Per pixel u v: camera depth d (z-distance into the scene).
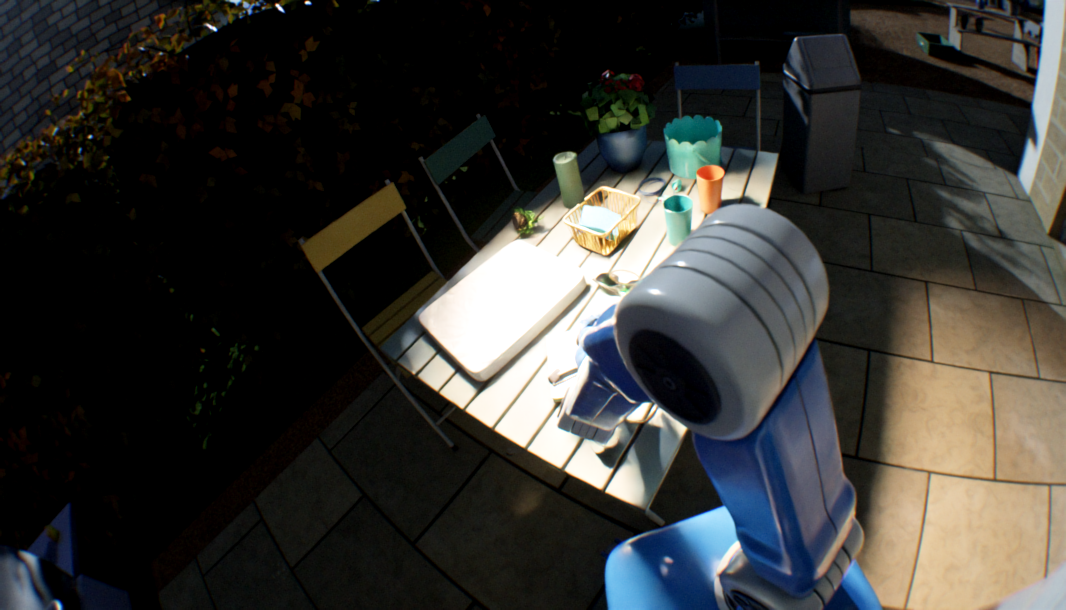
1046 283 0.881
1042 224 1.111
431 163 1.570
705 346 0.155
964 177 1.675
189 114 1.434
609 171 1.346
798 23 3.759
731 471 0.194
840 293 1.458
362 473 1.316
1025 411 0.610
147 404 1.276
